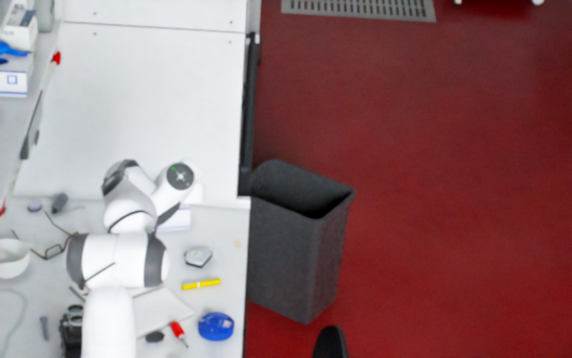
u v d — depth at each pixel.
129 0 4.002
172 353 3.734
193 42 4.070
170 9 4.016
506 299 5.581
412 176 6.346
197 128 4.219
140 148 4.257
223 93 4.157
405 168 6.402
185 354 3.734
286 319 5.376
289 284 5.292
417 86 7.106
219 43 4.071
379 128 6.707
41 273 4.004
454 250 5.855
